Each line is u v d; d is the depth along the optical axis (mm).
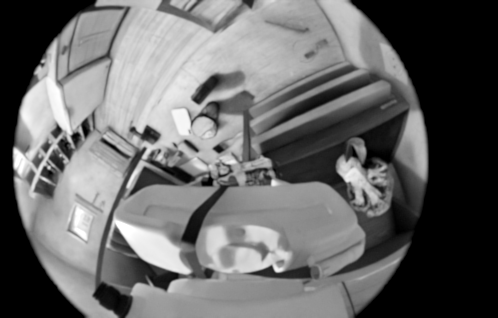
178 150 706
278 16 137
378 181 97
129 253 469
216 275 249
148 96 1267
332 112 139
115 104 1347
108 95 1192
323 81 194
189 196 98
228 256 55
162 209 84
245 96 386
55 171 842
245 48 252
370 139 114
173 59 890
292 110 228
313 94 183
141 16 391
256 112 325
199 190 108
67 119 570
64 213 812
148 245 53
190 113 484
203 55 285
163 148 679
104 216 1556
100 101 1152
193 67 322
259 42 227
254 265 60
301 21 124
